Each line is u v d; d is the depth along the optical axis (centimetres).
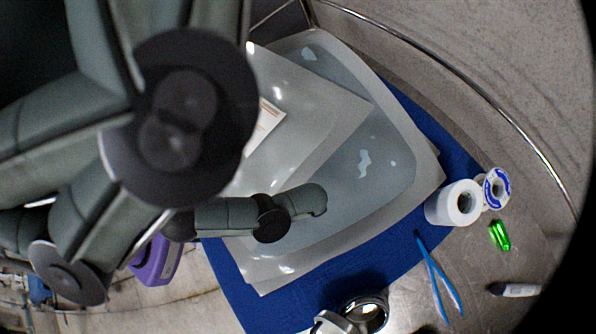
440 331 6.2
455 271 10.2
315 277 18.4
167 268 35.2
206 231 5.9
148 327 82.2
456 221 9.7
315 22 39.9
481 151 15.0
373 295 12.7
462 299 7.3
